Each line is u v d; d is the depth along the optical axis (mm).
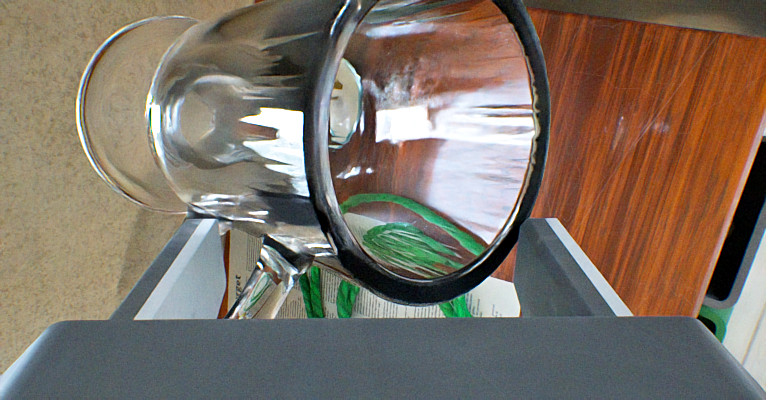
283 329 81
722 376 74
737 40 327
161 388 71
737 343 1109
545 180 405
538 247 133
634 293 375
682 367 75
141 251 597
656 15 704
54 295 542
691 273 353
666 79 351
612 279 383
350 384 72
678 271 357
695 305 357
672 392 71
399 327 81
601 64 374
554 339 80
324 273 547
